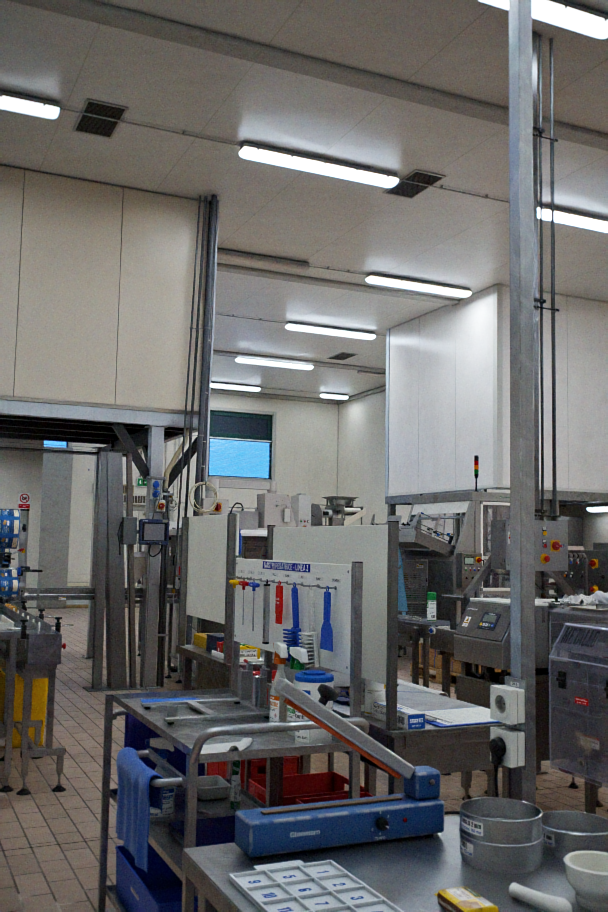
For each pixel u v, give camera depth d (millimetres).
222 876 1578
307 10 6120
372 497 20618
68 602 19414
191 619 8920
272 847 1668
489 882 1574
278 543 3470
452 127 7779
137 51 6672
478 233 10380
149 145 8248
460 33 6356
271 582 3140
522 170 2113
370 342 16022
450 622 5732
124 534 8862
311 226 10259
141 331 9160
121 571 8912
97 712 7624
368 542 2821
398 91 7083
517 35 2146
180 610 4661
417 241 10692
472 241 10655
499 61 6713
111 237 9109
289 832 1684
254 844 1655
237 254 11137
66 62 6845
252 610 3287
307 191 9247
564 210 9570
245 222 10170
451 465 13091
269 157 8207
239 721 2908
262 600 3205
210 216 9364
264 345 16429
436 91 7140
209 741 2605
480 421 12504
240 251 11183
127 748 2665
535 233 6183
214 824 2823
